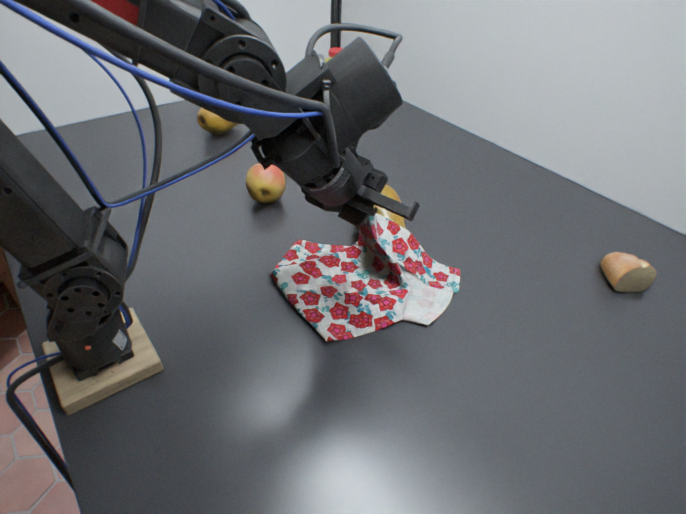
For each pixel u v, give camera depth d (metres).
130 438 0.424
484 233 0.680
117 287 0.398
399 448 0.423
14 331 1.582
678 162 0.662
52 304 0.392
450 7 0.874
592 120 0.738
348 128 0.360
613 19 0.663
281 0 1.045
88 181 0.398
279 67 0.320
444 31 0.905
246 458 0.412
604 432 0.441
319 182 0.406
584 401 0.466
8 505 1.156
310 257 0.623
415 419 0.446
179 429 0.432
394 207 0.439
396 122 0.972
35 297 0.557
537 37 0.761
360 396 0.464
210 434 0.429
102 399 0.454
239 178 0.781
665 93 0.644
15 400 0.449
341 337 0.518
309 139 0.361
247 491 0.391
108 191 0.740
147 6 0.281
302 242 0.642
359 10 1.076
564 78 0.750
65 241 0.364
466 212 0.721
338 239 0.660
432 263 0.614
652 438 0.437
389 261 0.564
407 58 1.009
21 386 1.418
